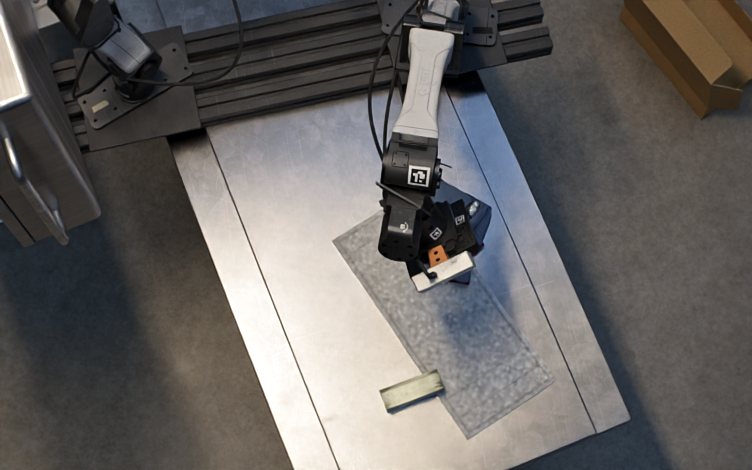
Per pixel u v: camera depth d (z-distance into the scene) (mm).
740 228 3486
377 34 2637
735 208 3500
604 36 3615
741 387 3383
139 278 3440
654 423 3360
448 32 2184
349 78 2622
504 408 2496
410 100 2133
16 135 1838
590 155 3532
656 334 3416
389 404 2465
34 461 3322
